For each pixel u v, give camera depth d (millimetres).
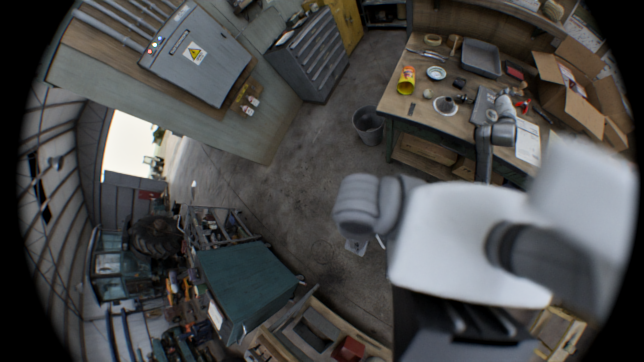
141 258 1943
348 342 852
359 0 1398
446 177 919
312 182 1652
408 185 205
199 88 776
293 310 914
